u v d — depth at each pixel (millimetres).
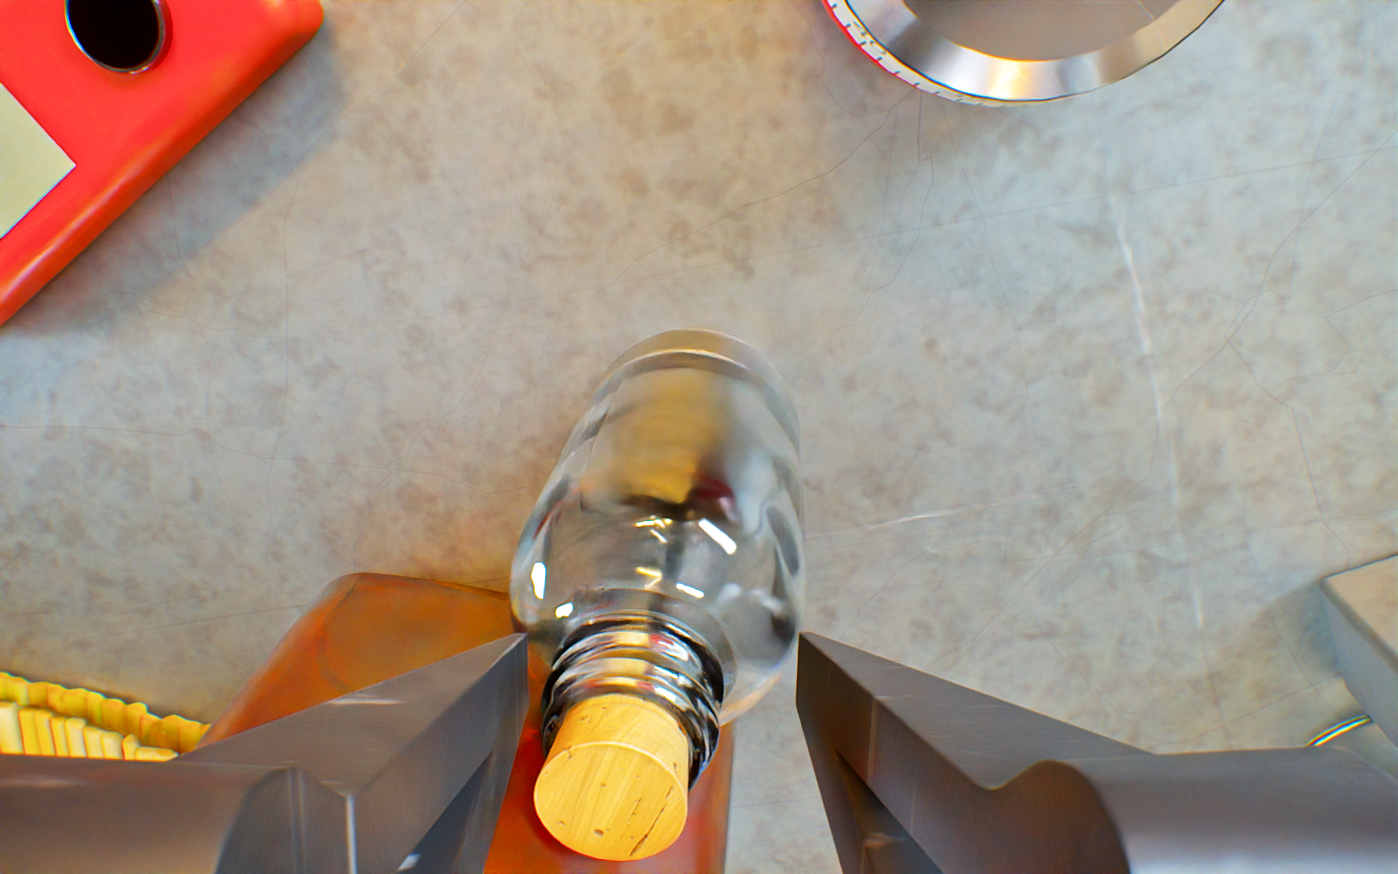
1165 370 180
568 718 104
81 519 213
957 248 176
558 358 190
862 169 172
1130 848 56
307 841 65
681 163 174
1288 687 203
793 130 171
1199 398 182
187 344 196
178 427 203
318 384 196
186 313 193
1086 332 179
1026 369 183
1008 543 196
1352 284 172
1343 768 62
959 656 207
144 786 58
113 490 210
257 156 180
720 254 180
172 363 198
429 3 168
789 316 183
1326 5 156
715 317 184
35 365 200
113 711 229
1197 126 165
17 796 57
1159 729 209
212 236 187
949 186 172
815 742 121
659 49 168
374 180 180
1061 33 127
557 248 182
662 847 101
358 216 183
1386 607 178
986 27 127
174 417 202
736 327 185
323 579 214
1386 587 182
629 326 186
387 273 187
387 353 193
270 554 212
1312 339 176
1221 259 172
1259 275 173
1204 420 183
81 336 197
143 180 172
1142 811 58
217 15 155
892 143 170
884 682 104
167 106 162
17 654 229
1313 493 187
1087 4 125
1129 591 198
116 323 195
